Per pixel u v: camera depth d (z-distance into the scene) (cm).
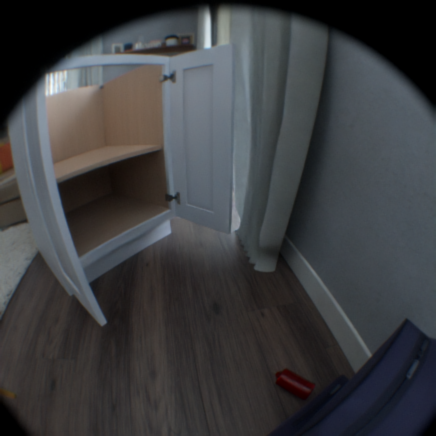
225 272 94.2
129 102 87.1
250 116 75.8
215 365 61.3
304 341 67.4
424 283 34.4
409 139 30.7
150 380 56.2
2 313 65.5
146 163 102.1
